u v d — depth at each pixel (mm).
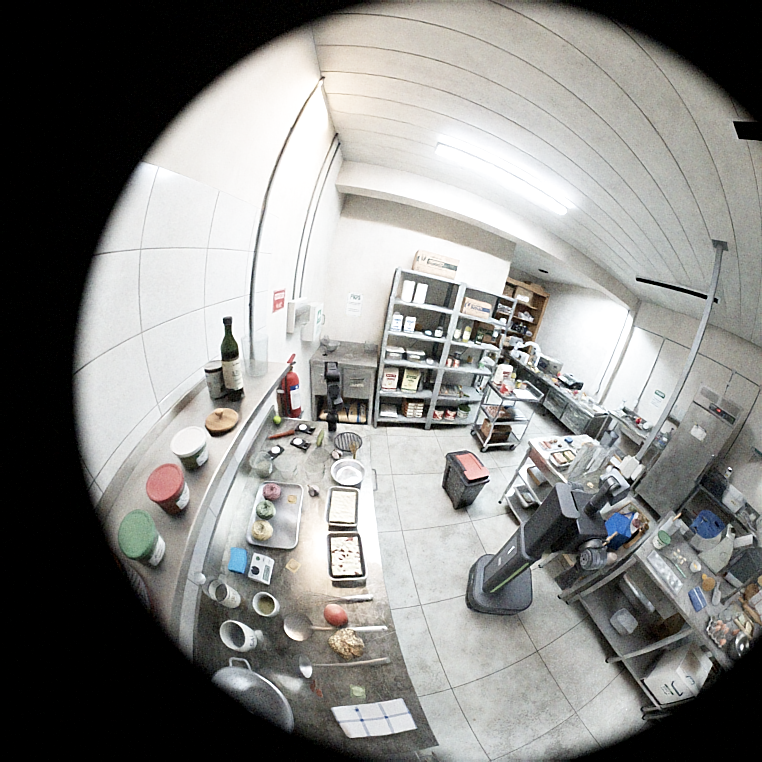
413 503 1902
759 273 540
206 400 413
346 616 404
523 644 843
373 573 618
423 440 2818
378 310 2543
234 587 293
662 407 2830
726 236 576
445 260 2174
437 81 412
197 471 242
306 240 1211
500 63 273
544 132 666
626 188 838
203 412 373
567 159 832
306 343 1848
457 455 2011
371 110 606
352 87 387
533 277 5672
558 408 3905
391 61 261
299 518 683
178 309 276
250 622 224
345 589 518
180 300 276
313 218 1161
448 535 1679
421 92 490
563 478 1479
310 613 378
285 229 841
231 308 569
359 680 225
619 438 3536
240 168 286
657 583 633
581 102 373
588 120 464
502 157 1026
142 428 159
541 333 5831
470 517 1917
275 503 695
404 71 334
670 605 499
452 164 1247
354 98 476
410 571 1284
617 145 537
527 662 703
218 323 501
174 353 289
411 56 245
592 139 581
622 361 3637
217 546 349
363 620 435
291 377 1249
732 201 335
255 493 678
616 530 1144
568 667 622
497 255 2718
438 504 1972
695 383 2316
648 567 733
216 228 328
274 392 1175
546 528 791
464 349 3198
